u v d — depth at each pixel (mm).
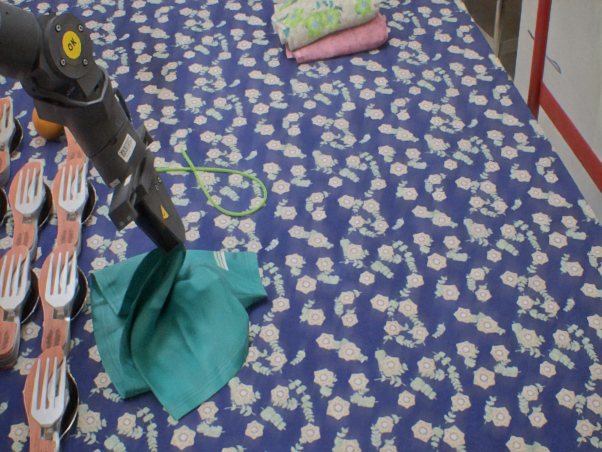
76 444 967
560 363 1047
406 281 1145
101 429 981
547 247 1189
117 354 1057
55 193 1217
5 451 958
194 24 1608
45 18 944
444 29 1595
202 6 1655
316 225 1222
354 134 1369
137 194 1003
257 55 1531
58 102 1001
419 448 964
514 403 1006
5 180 1282
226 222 1226
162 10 1646
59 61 938
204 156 1331
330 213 1239
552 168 1310
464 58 1525
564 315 1101
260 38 1571
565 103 2144
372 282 1144
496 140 1359
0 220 1221
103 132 981
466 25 1606
